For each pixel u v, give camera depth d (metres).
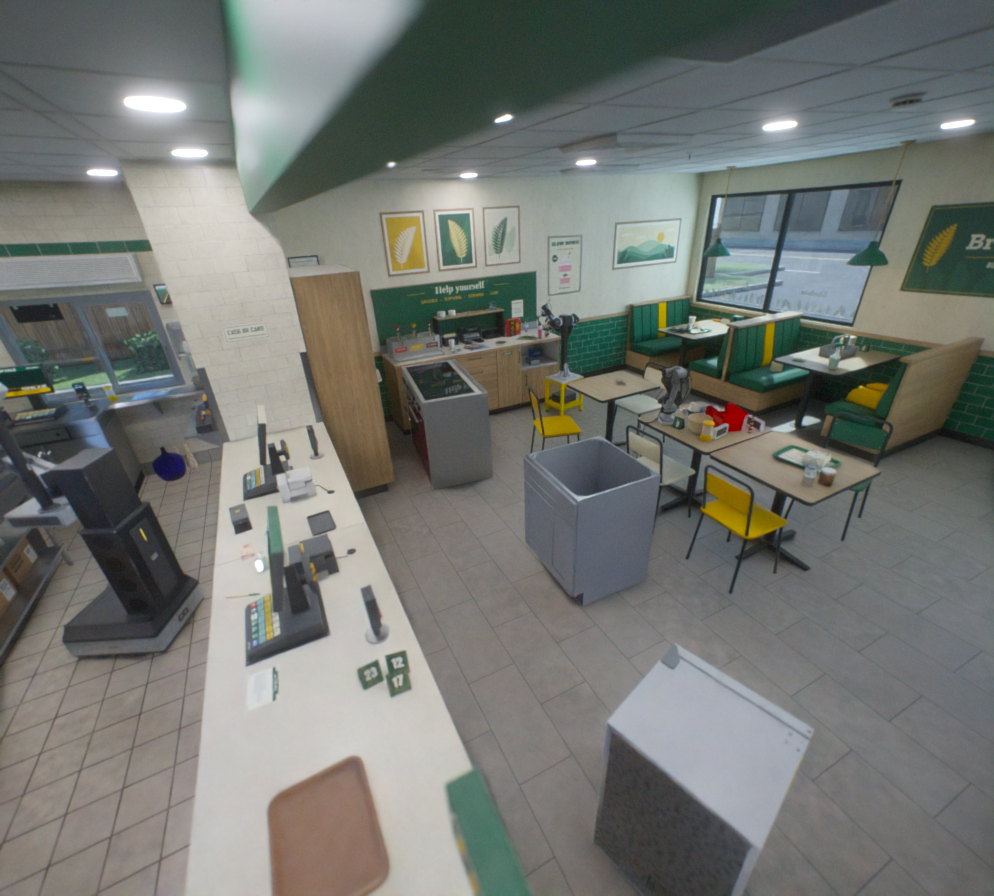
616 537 2.957
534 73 0.251
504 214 5.639
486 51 0.214
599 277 6.608
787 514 3.810
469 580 3.378
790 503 3.770
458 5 0.166
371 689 1.621
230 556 2.312
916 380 4.246
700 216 6.910
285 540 2.410
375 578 2.127
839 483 2.921
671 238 6.890
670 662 1.710
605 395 4.472
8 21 0.934
